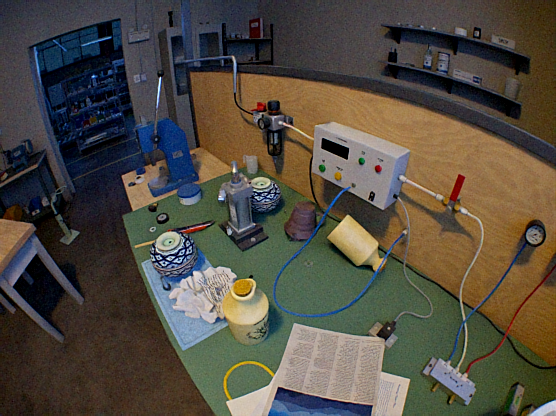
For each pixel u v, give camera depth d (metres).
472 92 1.425
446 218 0.518
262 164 1.121
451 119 0.419
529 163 0.301
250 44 3.153
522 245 0.355
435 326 0.476
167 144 1.104
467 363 0.376
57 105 6.932
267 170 1.107
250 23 2.872
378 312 0.533
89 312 1.313
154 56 2.434
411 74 1.806
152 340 1.227
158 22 2.207
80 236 1.959
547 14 0.541
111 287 1.518
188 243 0.614
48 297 1.337
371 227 0.744
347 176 0.636
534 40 0.762
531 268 0.340
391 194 0.571
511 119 1.231
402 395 0.355
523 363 0.314
